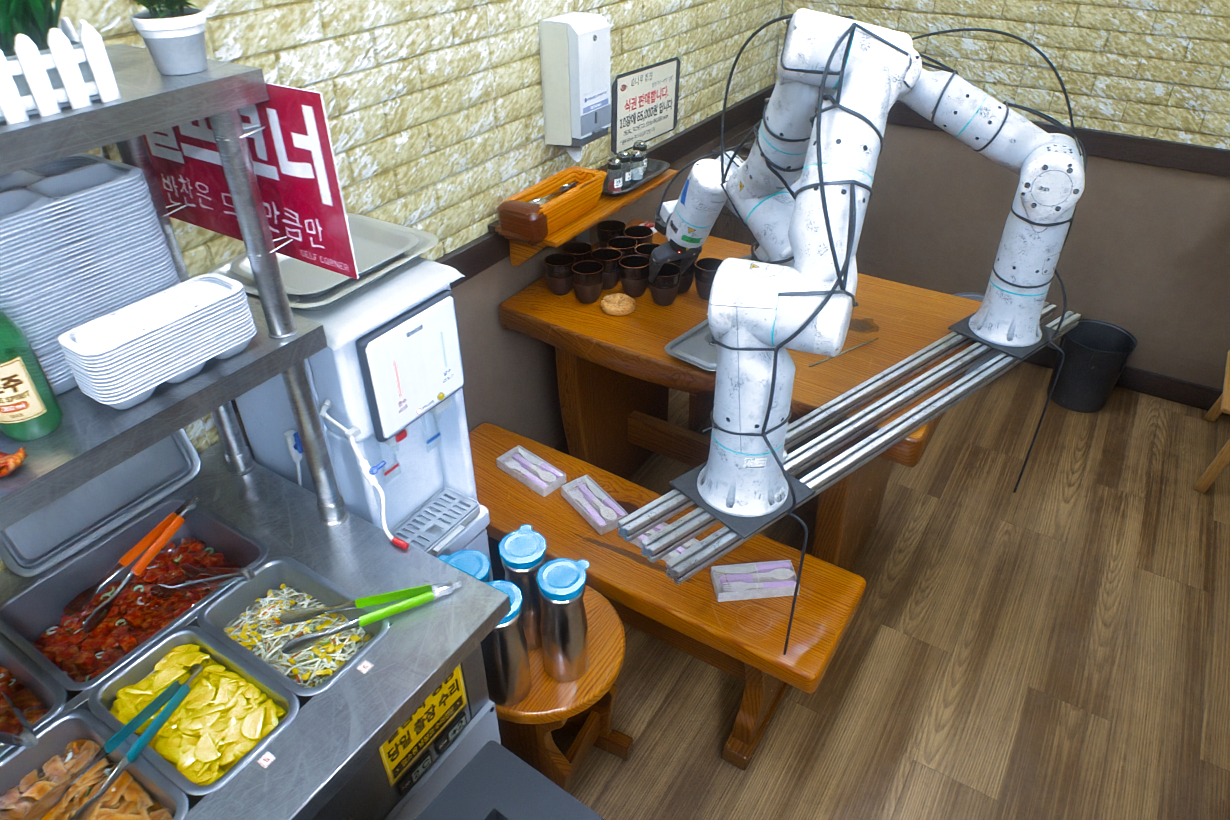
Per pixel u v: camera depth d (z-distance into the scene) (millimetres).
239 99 938
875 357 1866
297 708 1038
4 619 1177
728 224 3002
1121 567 2310
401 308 1284
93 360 919
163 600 1286
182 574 1331
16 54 759
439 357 1390
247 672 1084
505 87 1908
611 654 1545
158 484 1367
